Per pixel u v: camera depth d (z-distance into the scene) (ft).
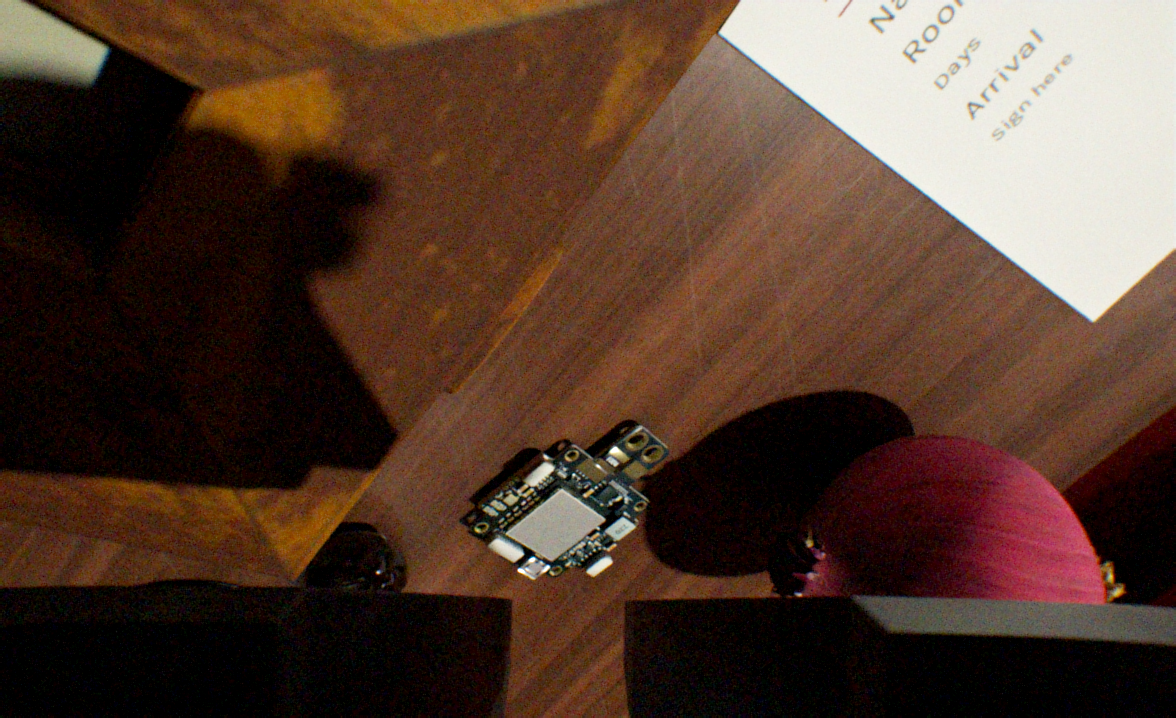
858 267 0.617
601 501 0.674
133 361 0.398
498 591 0.733
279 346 0.420
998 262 0.654
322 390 0.448
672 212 0.541
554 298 0.556
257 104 0.340
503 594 0.737
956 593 0.577
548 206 0.424
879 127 0.543
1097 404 0.812
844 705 0.169
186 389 0.417
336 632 0.178
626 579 0.776
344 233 0.392
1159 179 0.644
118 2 0.306
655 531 0.744
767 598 0.209
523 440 0.630
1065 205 0.633
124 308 0.377
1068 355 0.752
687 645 0.275
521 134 0.392
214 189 0.357
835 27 0.491
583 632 0.809
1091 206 0.642
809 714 0.185
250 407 0.438
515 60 0.368
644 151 0.508
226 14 0.319
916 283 0.644
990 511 0.591
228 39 0.324
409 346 0.450
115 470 0.443
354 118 0.358
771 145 0.531
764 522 0.782
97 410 0.413
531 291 0.469
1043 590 0.569
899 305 0.653
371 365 0.449
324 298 0.411
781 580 0.652
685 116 0.502
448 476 0.630
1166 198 0.659
